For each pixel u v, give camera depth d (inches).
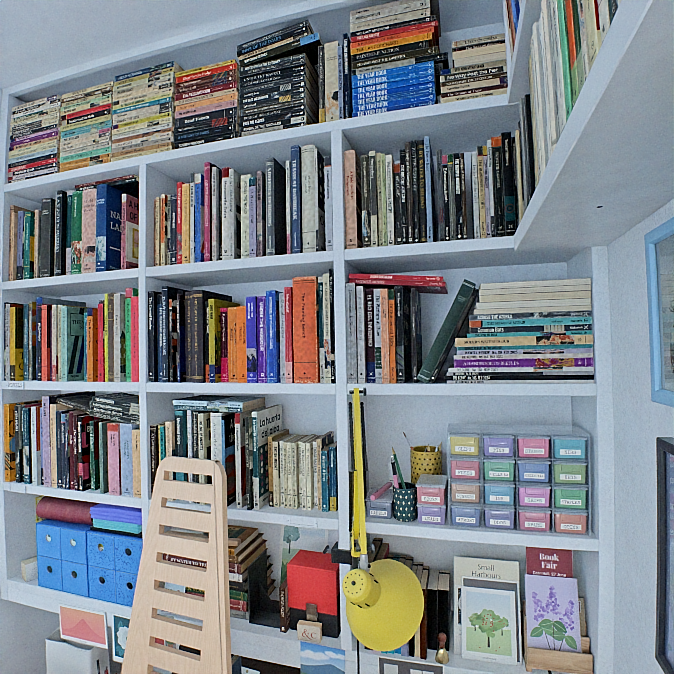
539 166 23.70
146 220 45.94
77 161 49.25
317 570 40.91
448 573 41.28
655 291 23.80
